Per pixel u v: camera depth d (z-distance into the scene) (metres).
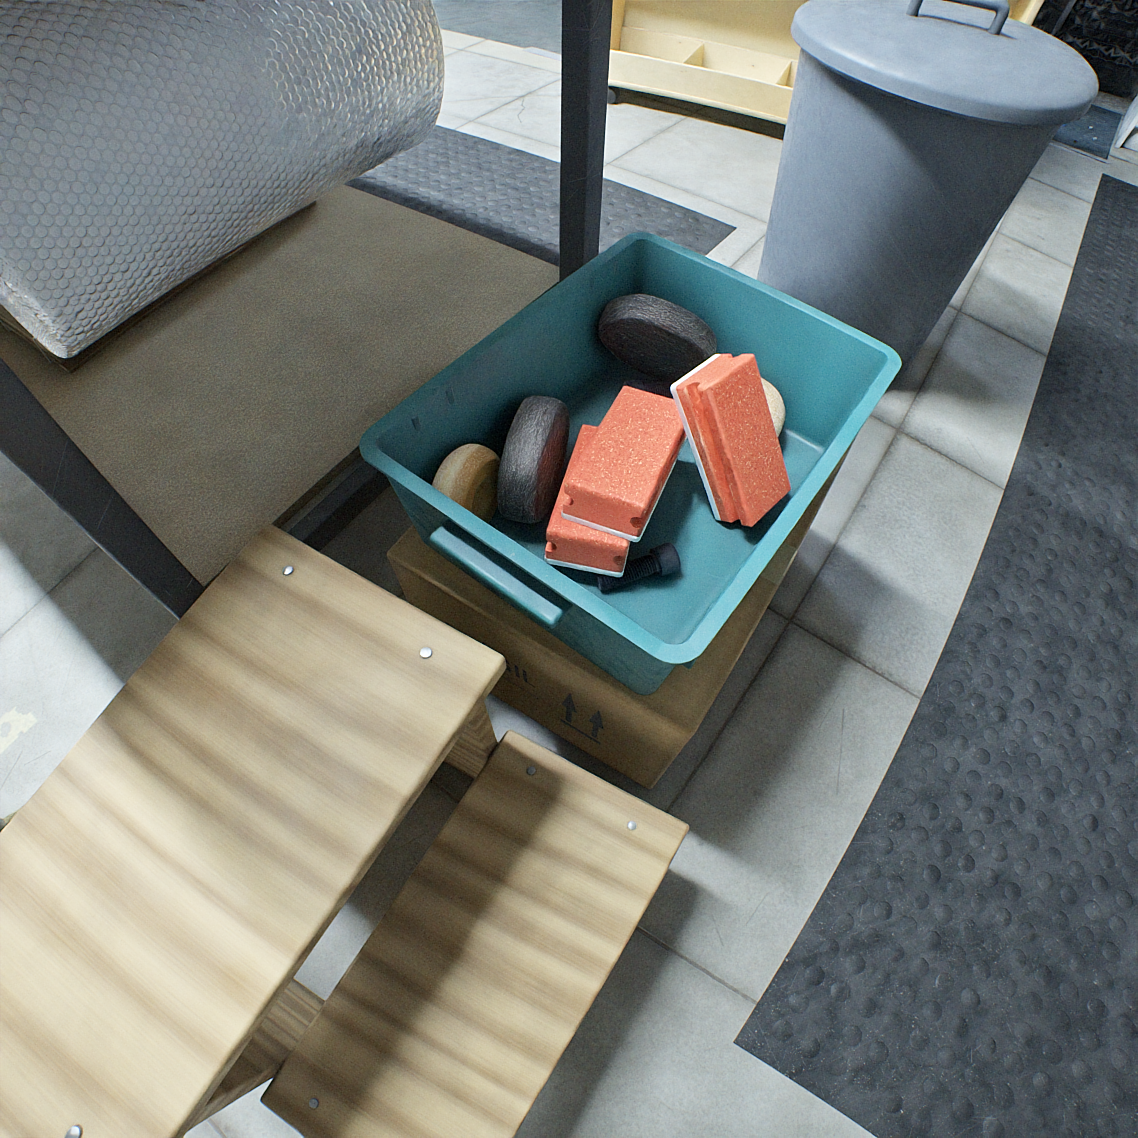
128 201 0.475
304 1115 0.425
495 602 0.609
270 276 0.929
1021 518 0.995
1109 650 0.871
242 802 0.369
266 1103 0.428
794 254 0.984
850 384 0.631
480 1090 0.440
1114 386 1.181
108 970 0.313
